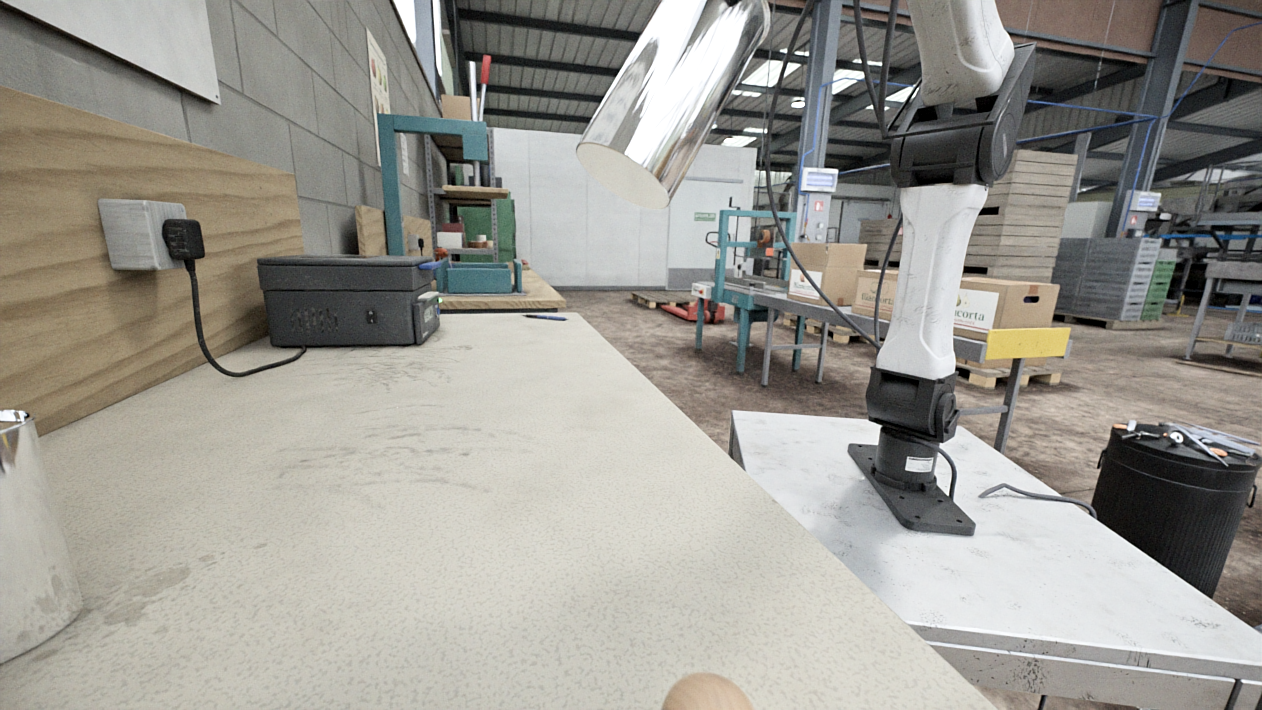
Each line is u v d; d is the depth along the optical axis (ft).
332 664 0.802
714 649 0.851
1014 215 20.046
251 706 0.728
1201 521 4.504
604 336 18.423
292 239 3.701
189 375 2.339
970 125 1.443
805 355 16.172
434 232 12.368
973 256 21.327
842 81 48.554
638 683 0.782
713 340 18.207
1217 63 29.019
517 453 1.595
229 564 1.034
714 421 10.072
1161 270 22.971
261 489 1.334
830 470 2.056
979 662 1.245
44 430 1.635
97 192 1.890
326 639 0.851
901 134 1.582
